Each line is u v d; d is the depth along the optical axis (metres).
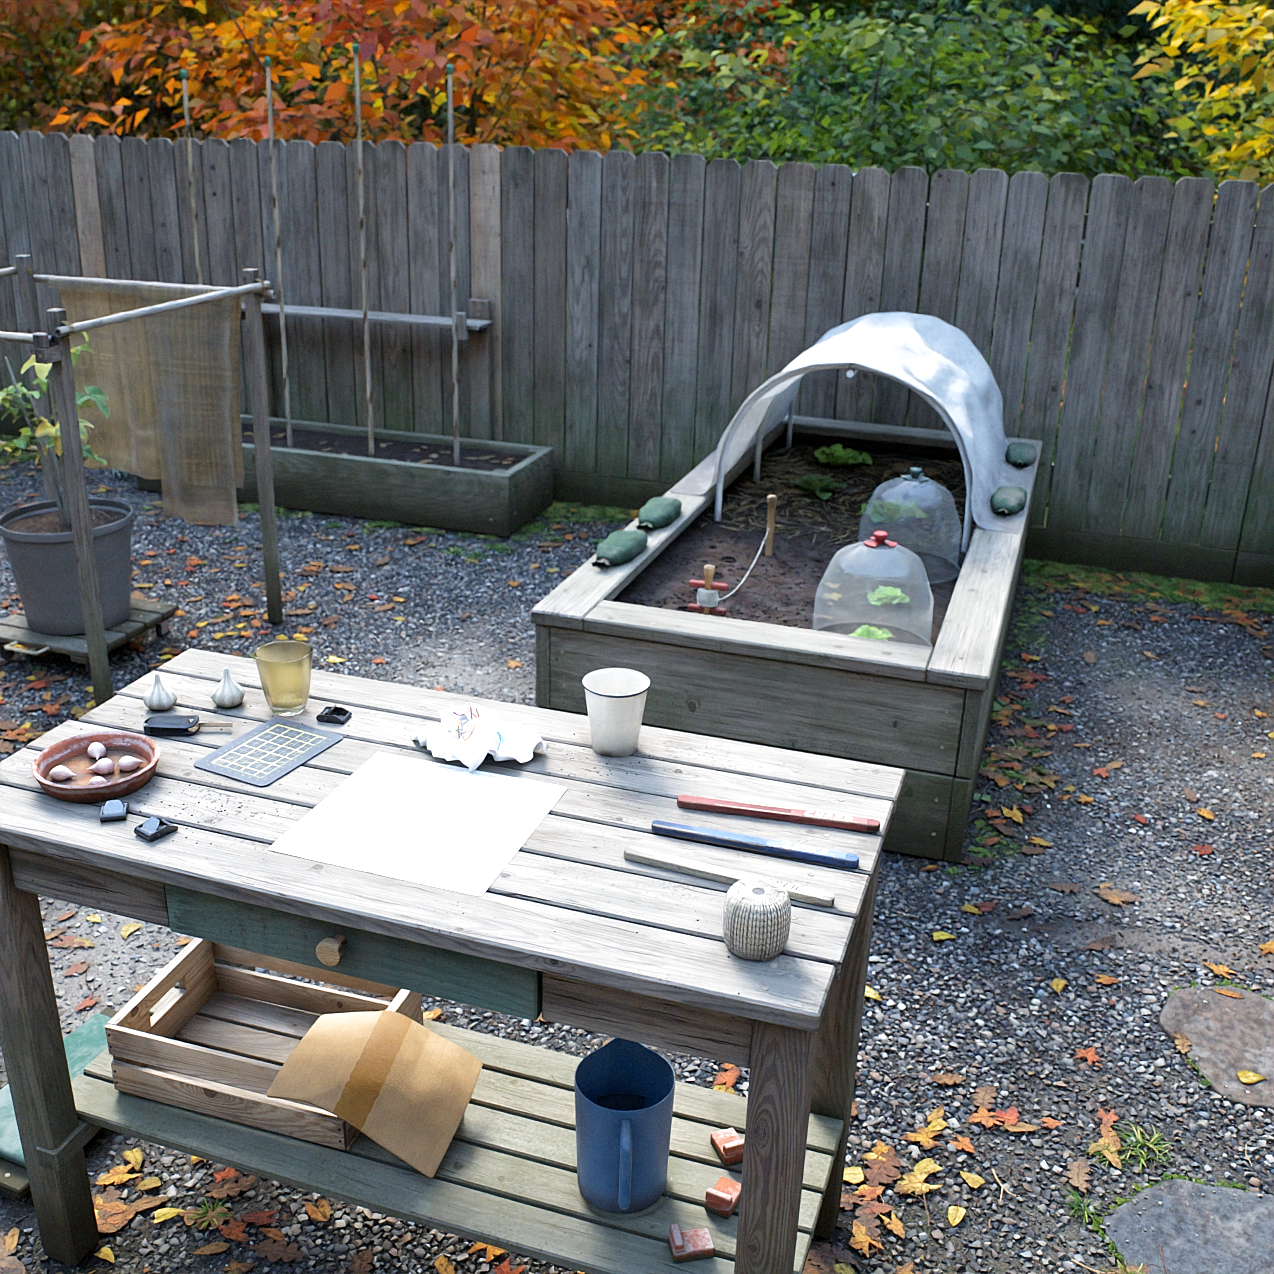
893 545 3.337
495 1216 1.877
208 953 2.269
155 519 5.657
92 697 4.026
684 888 1.642
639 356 5.666
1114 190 4.868
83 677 4.151
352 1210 2.218
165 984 2.153
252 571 5.090
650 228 5.462
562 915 1.582
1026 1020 2.727
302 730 2.005
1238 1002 2.776
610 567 3.696
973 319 5.186
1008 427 5.285
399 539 5.480
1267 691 4.286
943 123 6.332
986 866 3.269
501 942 1.529
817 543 4.227
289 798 1.820
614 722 1.927
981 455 4.461
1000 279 5.103
